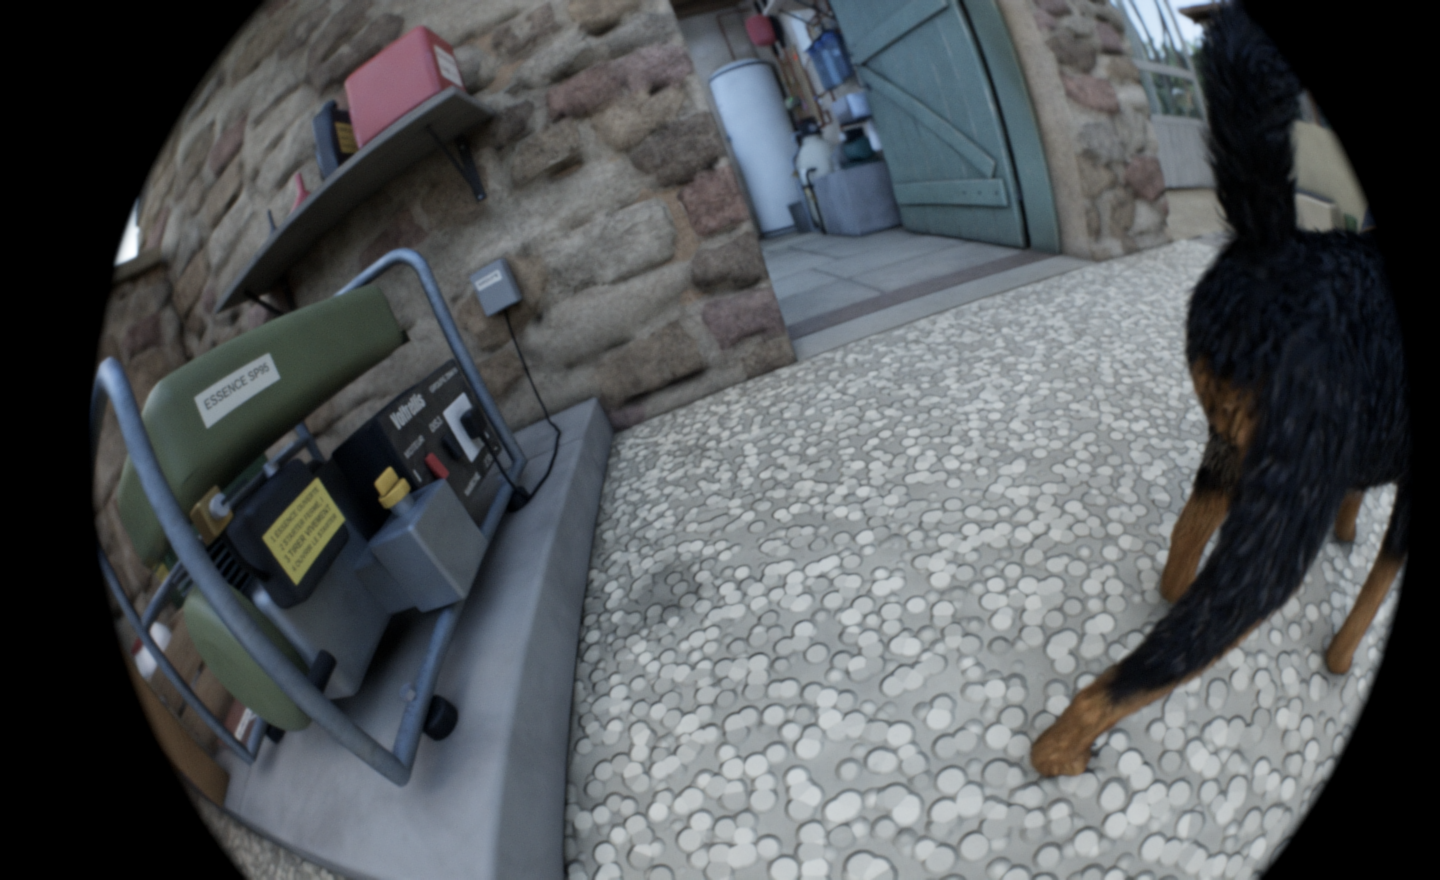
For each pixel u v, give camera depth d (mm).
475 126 718
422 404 514
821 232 3203
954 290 1204
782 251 2870
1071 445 541
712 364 1097
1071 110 907
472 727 329
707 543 635
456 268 869
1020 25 827
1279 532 108
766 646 459
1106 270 1031
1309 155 623
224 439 213
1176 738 208
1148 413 524
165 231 441
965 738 304
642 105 794
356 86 458
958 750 298
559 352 995
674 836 301
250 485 452
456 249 851
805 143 2824
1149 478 437
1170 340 648
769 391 997
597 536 736
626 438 1041
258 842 208
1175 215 1417
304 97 535
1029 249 1390
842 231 2724
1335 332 74
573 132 786
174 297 557
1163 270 919
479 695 362
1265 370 110
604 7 661
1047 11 744
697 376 1107
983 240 1609
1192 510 256
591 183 866
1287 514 103
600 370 1037
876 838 259
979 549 467
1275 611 121
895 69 1531
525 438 966
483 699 357
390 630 494
